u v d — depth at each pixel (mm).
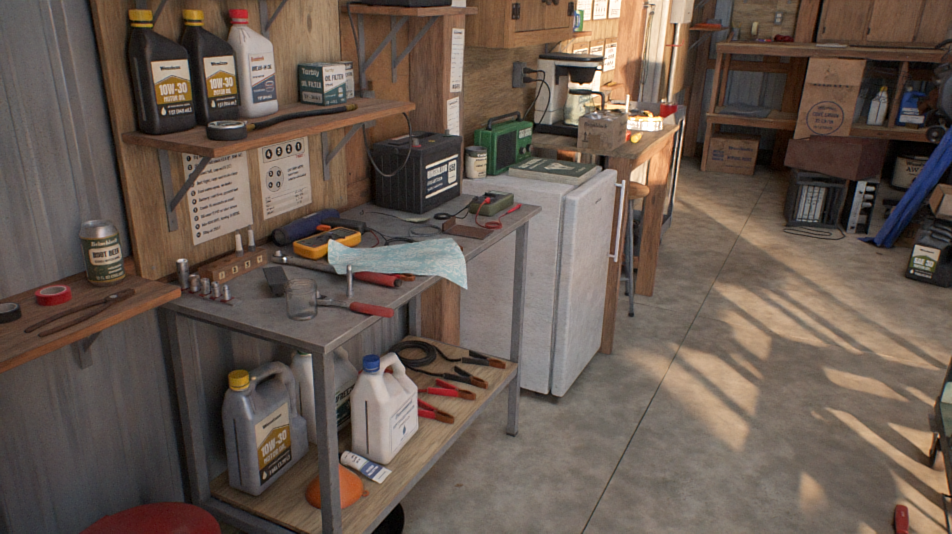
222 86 1539
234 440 1727
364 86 2124
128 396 1653
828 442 2561
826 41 5914
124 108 1438
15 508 1455
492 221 2077
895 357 3179
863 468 2428
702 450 2492
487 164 2651
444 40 2264
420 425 2069
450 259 1786
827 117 5311
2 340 1193
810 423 2670
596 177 2695
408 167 2119
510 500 2223
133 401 1660
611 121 2796
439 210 2199
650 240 3641
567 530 2107
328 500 1535
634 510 2196
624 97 4417
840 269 4182
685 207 5324
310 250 1749
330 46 1961
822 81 5222
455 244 1861
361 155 2209
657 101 5398
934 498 2298
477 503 2206
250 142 1417
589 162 4487
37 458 1478
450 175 2271
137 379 1656
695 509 2209
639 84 4353
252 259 1695
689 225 4912
